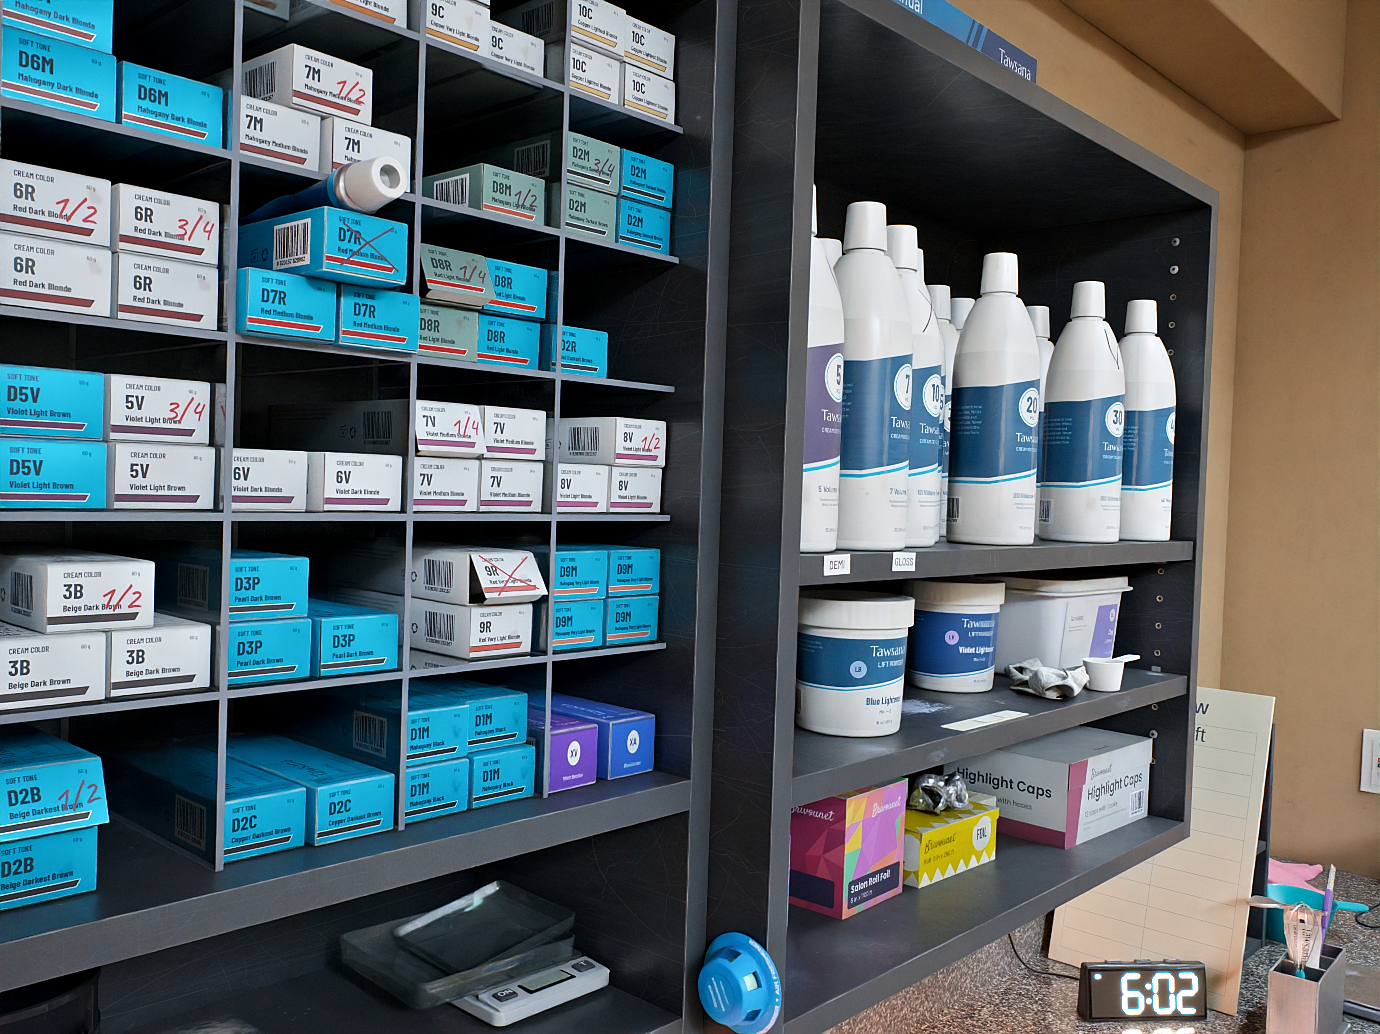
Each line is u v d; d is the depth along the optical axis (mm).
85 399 557
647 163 812
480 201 720
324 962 887
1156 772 1393
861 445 897
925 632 1204
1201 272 1359
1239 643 2303
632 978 860
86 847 563
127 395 573
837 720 963
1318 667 2208
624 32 788
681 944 827
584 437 820
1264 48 1858
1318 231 2210
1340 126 2185
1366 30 2157
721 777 831
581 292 899
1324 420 2202
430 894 955
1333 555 2192
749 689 814
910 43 891
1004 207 1389
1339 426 2185
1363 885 2100
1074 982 1639
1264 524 2273
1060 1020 1518
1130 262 1415
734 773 823
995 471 1074
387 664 674
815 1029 848
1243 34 1800
